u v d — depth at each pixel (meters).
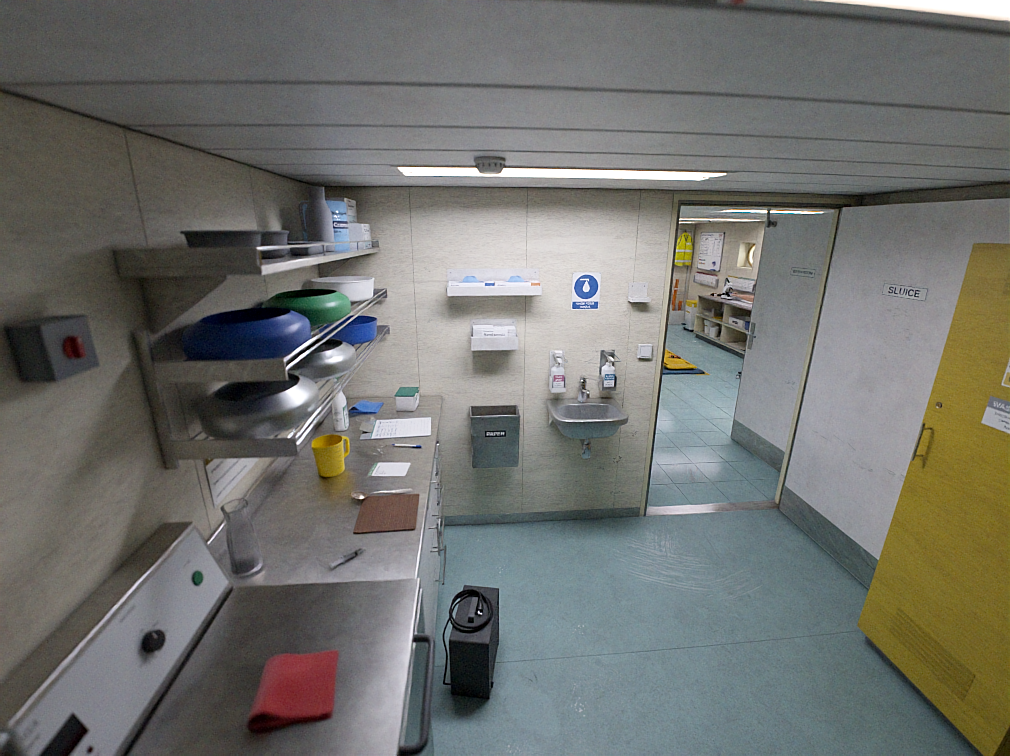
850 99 0.758
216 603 1.059
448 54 0.594
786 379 3.396
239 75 0.663
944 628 1.616
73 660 0.719
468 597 1.926
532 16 0.487
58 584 0.780
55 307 0.791
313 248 1.451
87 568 0.845
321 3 0.455
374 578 1.219
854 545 2.415
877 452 2.270
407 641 0.982
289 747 0.768
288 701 0.836
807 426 2.762
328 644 0.972
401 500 1.574
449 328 2.500
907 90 0.699
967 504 1.540
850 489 2.442
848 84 0.683
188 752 0.753
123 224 0.960
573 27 0.513
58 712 0.672
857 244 2.363
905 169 1.507
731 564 2.534
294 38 0.538
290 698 0.842
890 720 1.677
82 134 0.850
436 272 2.404
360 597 1.103
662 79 0.685
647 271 2.493
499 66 0.638
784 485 2.977
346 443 1.820
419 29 0.519
